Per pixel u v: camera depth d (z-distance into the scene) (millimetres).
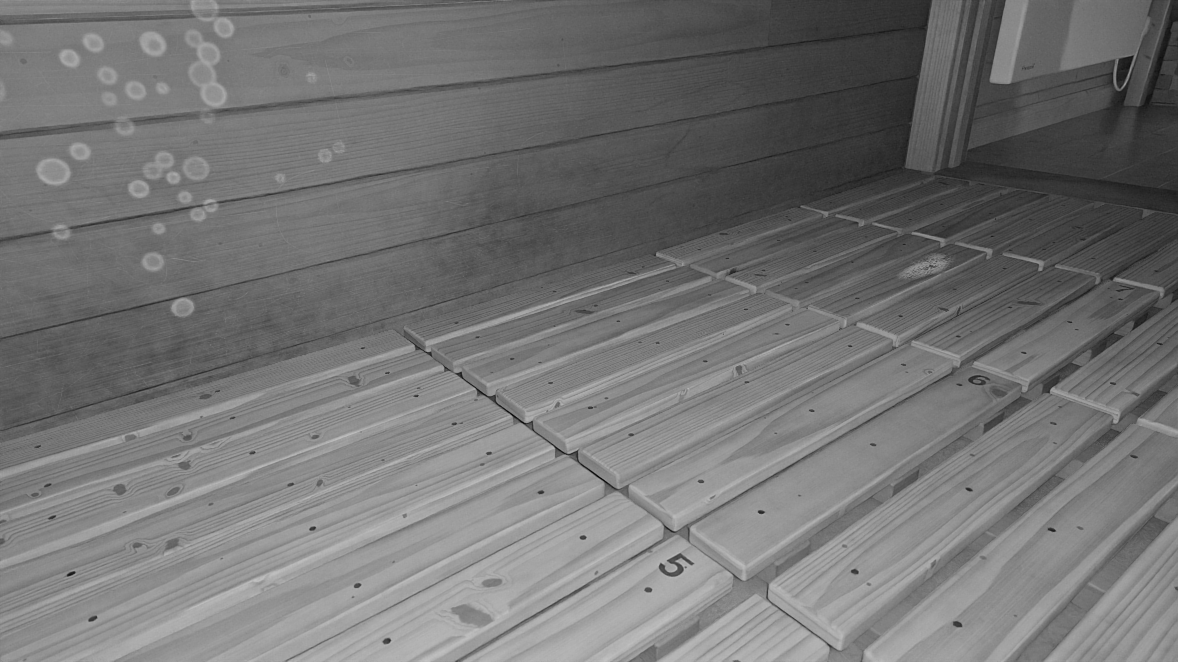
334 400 821
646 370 889
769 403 799
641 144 1178
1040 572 561
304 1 817
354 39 861
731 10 1204
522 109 1026
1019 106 1914
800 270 1152
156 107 765
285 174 862
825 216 1417
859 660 545
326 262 927
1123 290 1027
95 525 639
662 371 862
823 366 864
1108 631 511
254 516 642
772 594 556
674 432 744
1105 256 1143
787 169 1424
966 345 902
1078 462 717
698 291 1084
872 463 689
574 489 664
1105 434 801
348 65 866
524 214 1084
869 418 787
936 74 1544
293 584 567
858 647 555
